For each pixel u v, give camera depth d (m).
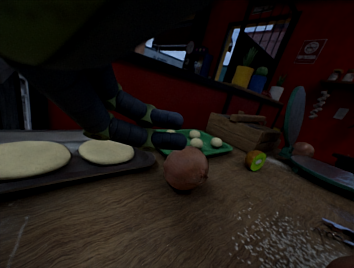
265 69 1.029
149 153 0.311
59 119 0.397
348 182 0.404
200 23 2.889
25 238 0.142
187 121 0.705
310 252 0.206
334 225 0.257
